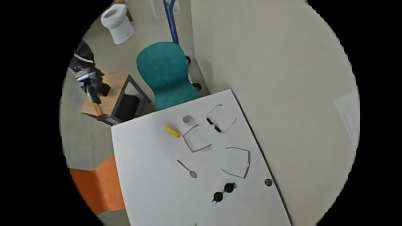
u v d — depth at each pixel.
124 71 1.771
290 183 0.568
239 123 0.791
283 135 0.527
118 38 1.881
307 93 0.355
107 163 0.946
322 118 0.330
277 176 0.671
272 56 0.441
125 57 1.860
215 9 0.716
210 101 0.834
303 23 0.285
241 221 0.615
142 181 0.663
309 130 0.388
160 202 0.633
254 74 0.589
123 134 0.742
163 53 0.894
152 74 0.981
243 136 0.765
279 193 0.699
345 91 0.246
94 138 1.439
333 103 0.286
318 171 0.389
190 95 1.174
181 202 0.638
